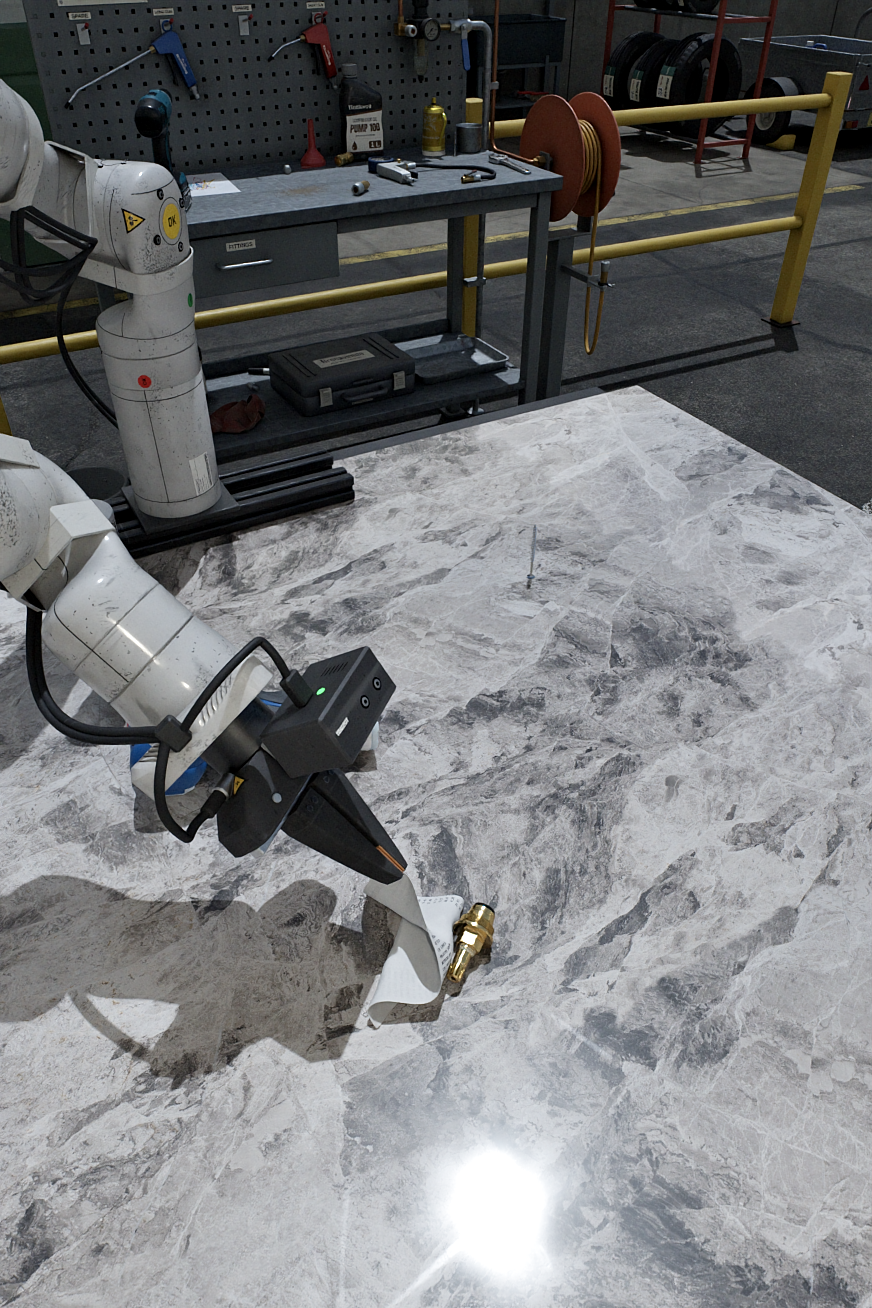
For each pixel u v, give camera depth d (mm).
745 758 729
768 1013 560
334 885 634
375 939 601
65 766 721
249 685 461
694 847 660
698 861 650
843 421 3178
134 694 490
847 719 765
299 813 525
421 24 2354
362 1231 466
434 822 678
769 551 966
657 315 4010
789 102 3292
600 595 903
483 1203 476
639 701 782
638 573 933
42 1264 453
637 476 1093
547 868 645
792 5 8310
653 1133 504
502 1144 500
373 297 2962
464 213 2303
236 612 880
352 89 2361
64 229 707
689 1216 471
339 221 2162
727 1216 471
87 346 2621
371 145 2458
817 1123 508
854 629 861
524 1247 460
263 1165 491
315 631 857
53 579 519
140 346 829
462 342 2877
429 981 567
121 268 782
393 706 777
